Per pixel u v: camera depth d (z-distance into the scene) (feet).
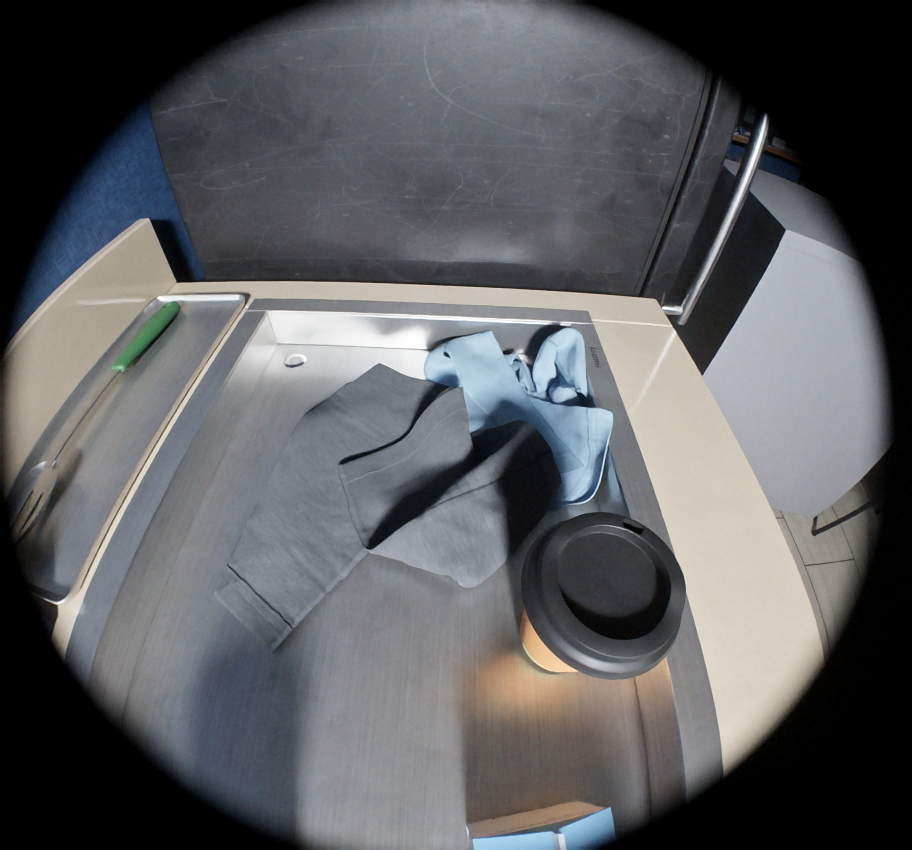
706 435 1.081
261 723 0.725
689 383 1.227
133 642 0.766
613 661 0.519
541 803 0.648
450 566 0.850
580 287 1.676
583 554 0.625
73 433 1.005
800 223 2.538
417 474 1.083
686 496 0.945
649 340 1.373
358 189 1.399
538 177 1.346
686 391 1.201
